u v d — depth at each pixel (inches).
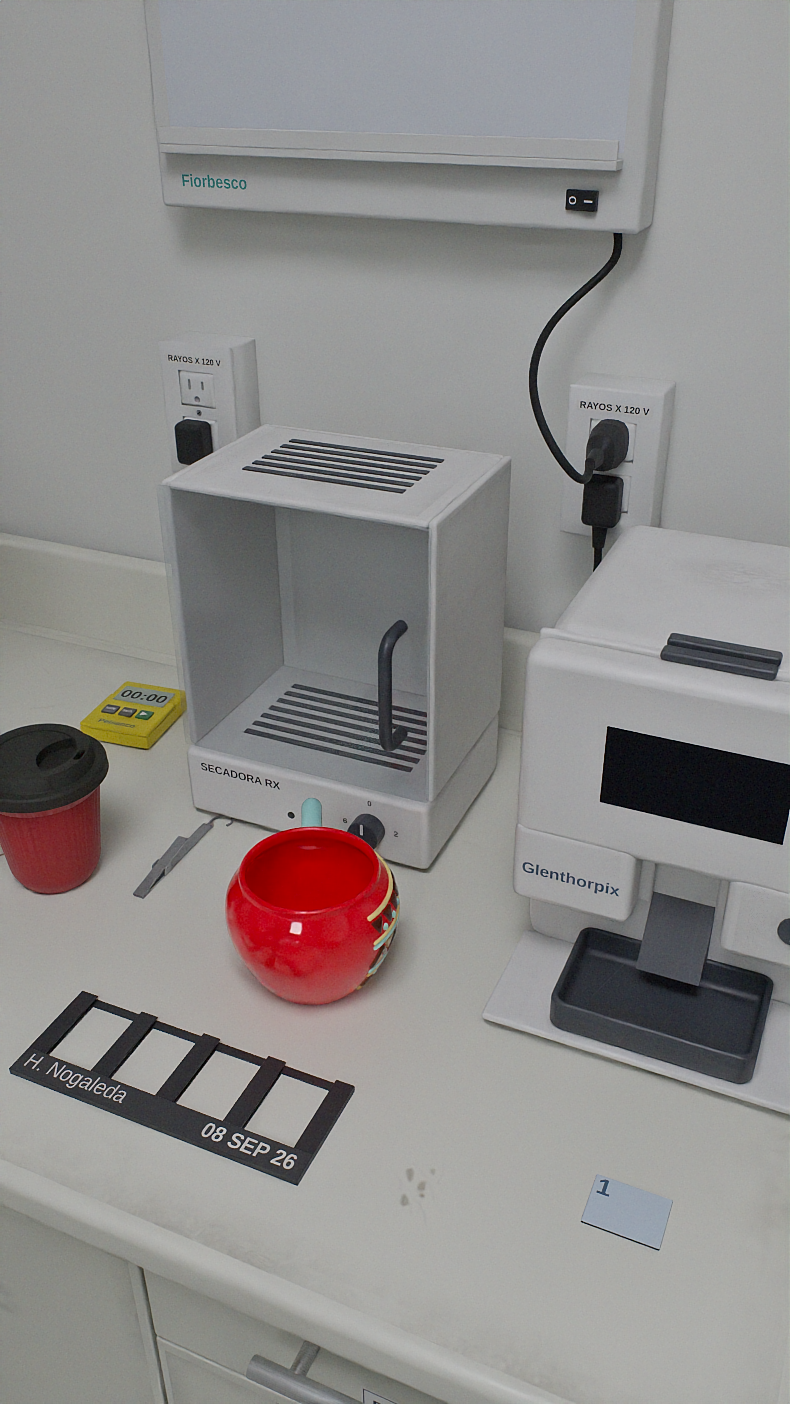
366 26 31.03
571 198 30.81
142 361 40.78
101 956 30.39
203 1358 27.65
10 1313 30.89
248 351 38.29
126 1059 27.32
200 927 31.35
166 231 38.04
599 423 32.89
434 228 34.41
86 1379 30.88
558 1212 23.78
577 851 26.67
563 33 29.20
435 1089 26.54
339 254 35.99
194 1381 28.34
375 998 29.04
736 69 29.41
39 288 41.12
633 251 32.45
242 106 33.43
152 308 39.62
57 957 30.36
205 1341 27.13
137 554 45.03
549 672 24.74
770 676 23.50
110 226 38.80
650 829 25.57
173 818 35.67
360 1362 22.03
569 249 33.12
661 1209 23.74
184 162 34.97
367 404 38.00
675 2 29.27
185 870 33.47
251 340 38.34
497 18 29.65
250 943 27.21
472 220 32.30
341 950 26.94
